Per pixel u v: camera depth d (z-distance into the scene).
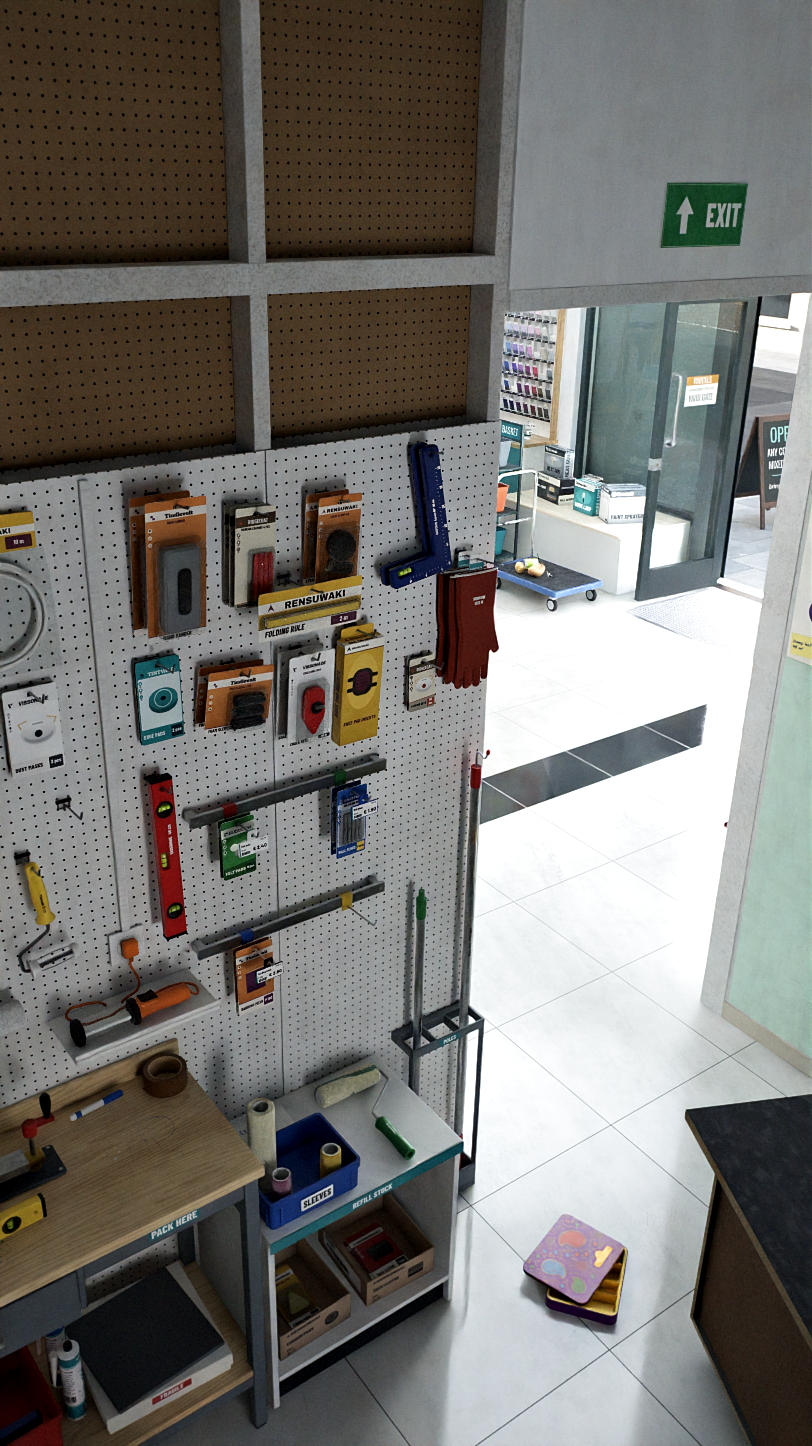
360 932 3.204
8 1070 2.691
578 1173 3.802
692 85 2.841
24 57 2.069
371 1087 3.283
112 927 2.720
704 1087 4.169
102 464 2.414
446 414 2.876
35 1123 2.571
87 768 2.535
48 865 2.563
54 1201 2.551
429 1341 3.250
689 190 2.947
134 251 2.299
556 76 2.608
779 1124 2.853
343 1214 2.921
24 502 2.252
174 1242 3.207
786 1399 2.722
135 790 2.625
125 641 2.481
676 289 3.041
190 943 2.871
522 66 2.549
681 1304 3.371
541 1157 3.860
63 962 2.675
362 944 3.225
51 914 2.529
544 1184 3.758
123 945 2.719
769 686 3.966
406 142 2.556
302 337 2.576
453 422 2.898
